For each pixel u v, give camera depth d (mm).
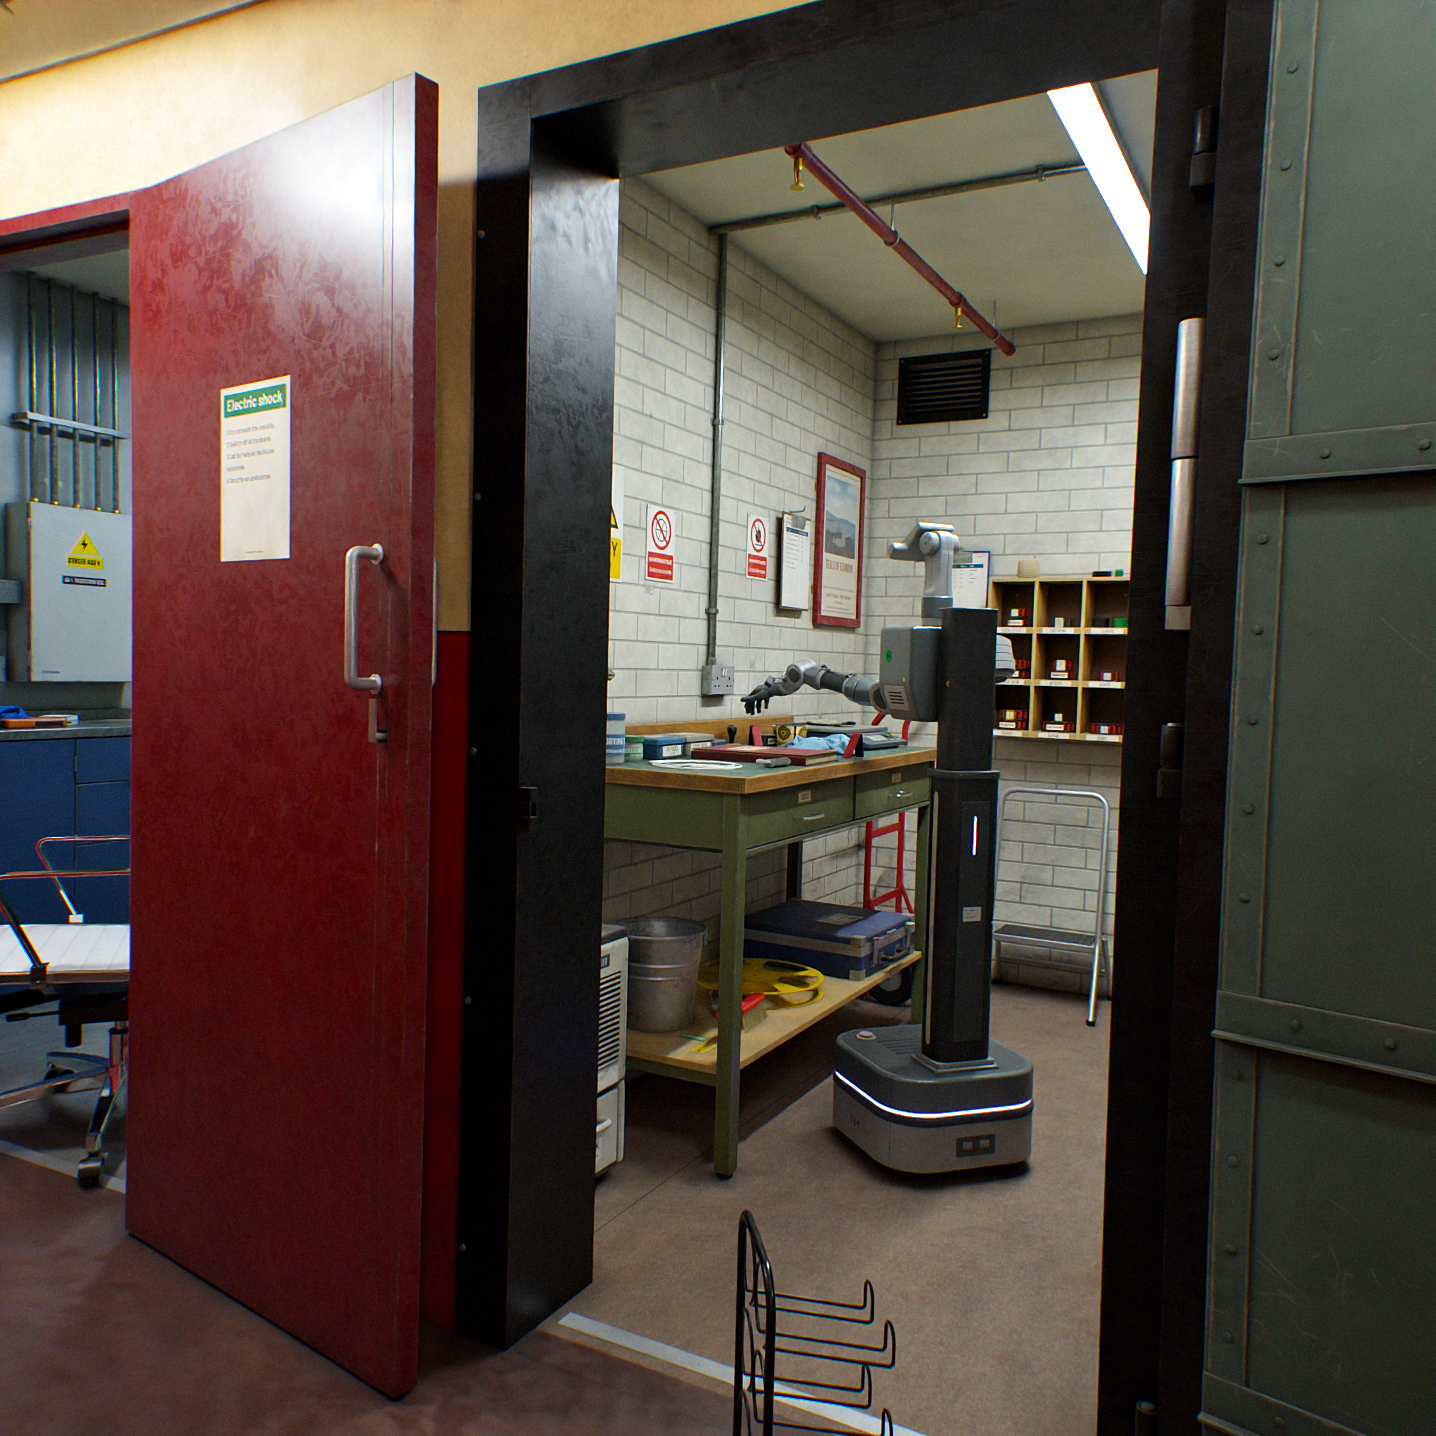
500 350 1963
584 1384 1935
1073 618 4229
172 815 2262
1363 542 1289
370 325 1858
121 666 4367
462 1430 1816
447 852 2058
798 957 3572
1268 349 1341
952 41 1655
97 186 2428
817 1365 2004
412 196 1788
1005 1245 2438
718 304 3534
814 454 4190
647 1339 2062
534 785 2010
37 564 4082
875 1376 1979
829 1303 1701
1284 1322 1357
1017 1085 2747
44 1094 2837
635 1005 2943
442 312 2026
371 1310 1908
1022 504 4402
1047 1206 2621
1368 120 1282
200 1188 2222
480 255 1976
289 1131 2042
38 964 2609
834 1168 2779
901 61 1711
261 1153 2095
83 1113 3005
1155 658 1498
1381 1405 1301
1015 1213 2581
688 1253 2363
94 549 4256
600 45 1862
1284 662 1339
